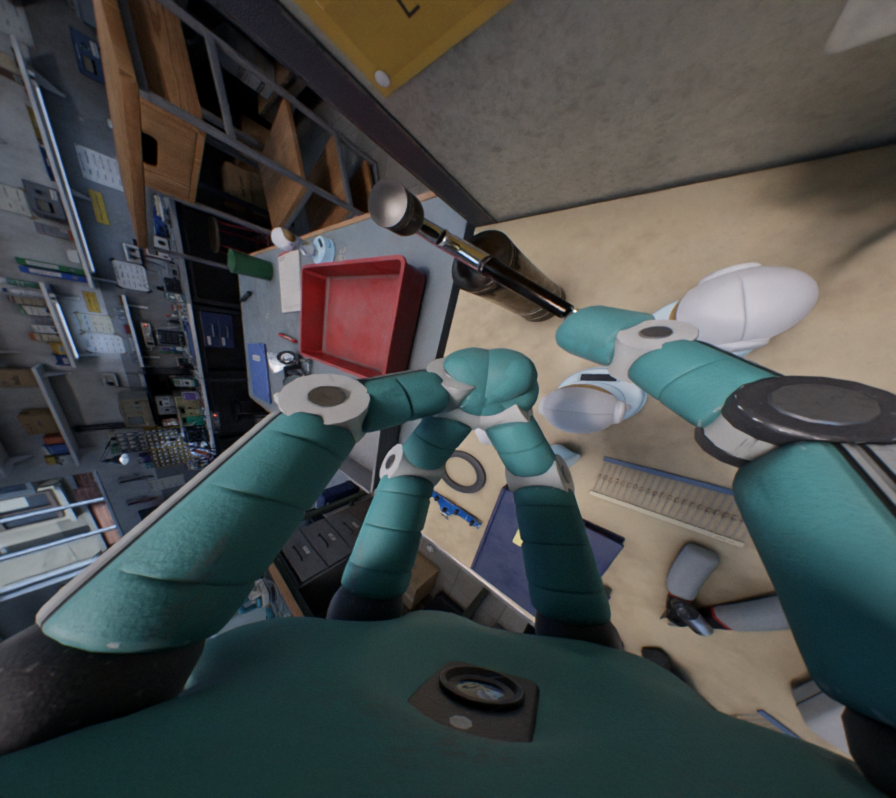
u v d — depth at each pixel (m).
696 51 0.112
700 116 0.139
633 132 0.154
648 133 0.153
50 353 1.959
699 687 0.233
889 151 0.136
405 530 0.071
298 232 2.154
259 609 1.579
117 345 2.178
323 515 2.134
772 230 0.165
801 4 0.094
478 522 0.374
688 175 0.180
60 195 1.597
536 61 0.125
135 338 2.155
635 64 0.120
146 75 0.771
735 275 0.113
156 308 2.245
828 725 0.165
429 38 0.121
